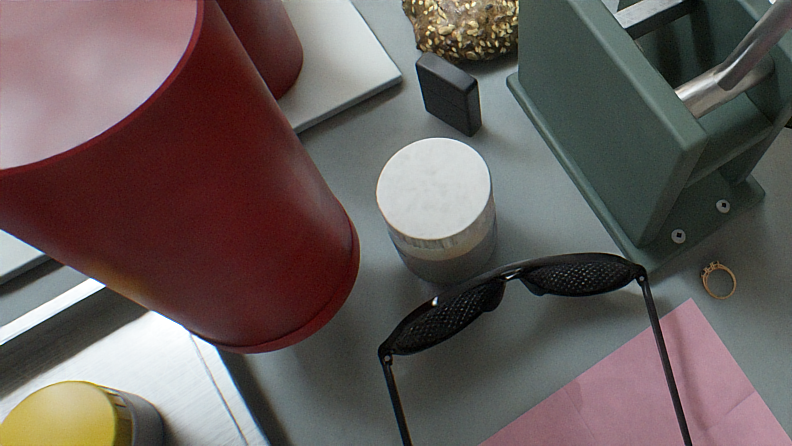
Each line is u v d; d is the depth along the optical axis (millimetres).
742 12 325
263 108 196
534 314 367
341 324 345
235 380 302
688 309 384
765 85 337
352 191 384
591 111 342
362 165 393
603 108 326
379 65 418
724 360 372
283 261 231
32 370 305
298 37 417
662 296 385
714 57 364
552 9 323
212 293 213
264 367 328
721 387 364
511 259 380
